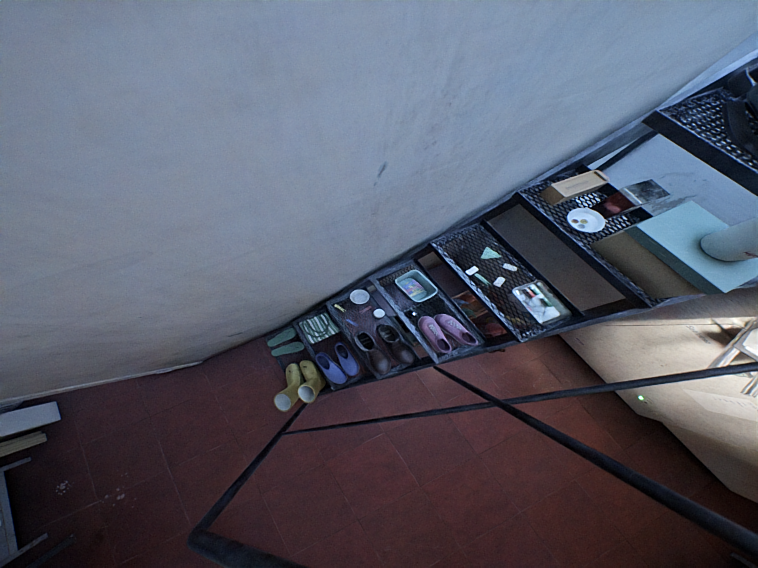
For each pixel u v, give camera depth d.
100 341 0.577
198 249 0.385
